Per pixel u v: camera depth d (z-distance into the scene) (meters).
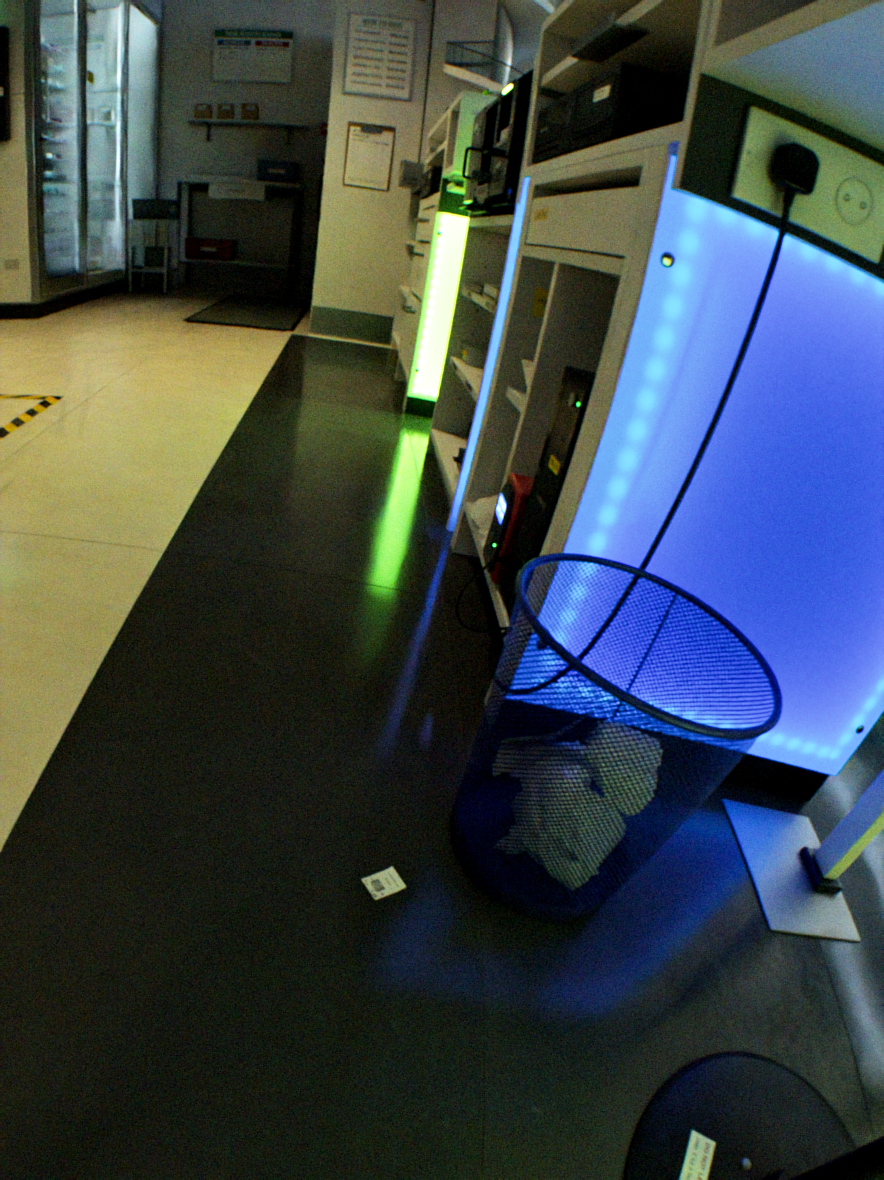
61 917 0.619
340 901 0.637
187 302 3.933
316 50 3.480
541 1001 0.547
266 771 0.769
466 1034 0.528
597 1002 0.541
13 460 1.515
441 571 1.154
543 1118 0.464
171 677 0.894
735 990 0.531
